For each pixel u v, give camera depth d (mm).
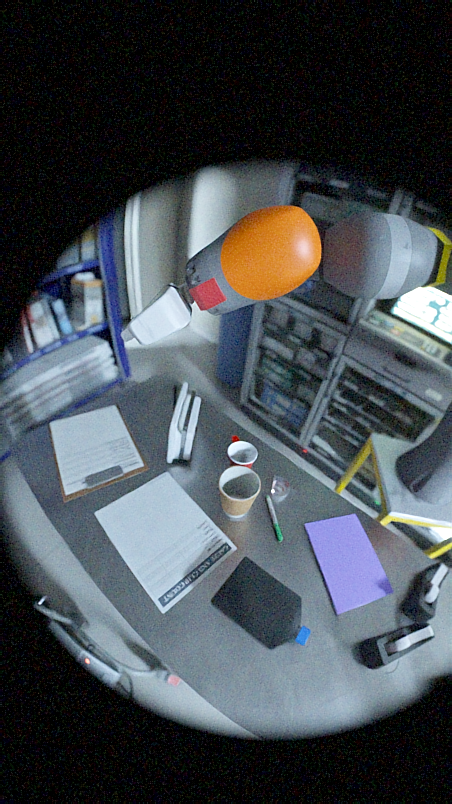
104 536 550
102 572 499
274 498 727
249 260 327
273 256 324
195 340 3015
